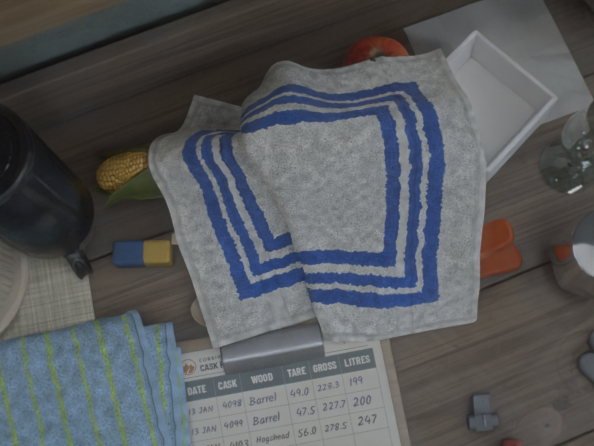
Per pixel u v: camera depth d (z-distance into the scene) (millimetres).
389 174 833
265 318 889
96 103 937
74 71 857
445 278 848
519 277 911
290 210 850
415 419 879
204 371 885
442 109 829
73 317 901
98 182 898
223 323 881
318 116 818
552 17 976
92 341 860
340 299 881
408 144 816
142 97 957
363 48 899
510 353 893
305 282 904
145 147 889
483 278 902
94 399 851
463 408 881
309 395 879
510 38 969
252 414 875
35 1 729
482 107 925
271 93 847
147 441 843
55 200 755
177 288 909
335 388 881
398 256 857
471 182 833
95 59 859
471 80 932
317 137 807
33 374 848
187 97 957
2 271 839
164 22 892
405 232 857
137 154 886
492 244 825
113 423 847
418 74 882
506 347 895
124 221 926
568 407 881
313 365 886
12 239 773
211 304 892
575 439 874
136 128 949
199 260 904
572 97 953
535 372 889
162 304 906
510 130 920
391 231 863
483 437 875
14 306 875
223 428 872
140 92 953
